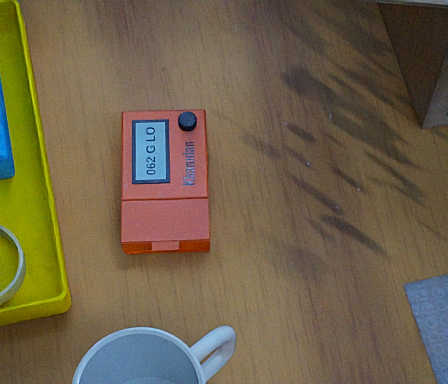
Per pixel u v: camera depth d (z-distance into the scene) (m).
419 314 0.810
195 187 0.828
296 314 0.810
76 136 0.874
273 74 0.897
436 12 0.778
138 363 0.758
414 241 0.835
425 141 0.871
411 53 0.856
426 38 0.811
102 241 0.835
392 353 0.798
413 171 0.860
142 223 0.815
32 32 0.915
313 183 0.855
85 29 0.916
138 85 0.893
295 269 0.825
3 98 0.875
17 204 0.846
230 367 0.794
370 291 0.818
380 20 0.919
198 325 0.807
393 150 0.867
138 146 0.841
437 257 0.829
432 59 0.808
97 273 0.825
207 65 0.901
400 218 0.843
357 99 0.887
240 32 0.915
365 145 0.869
